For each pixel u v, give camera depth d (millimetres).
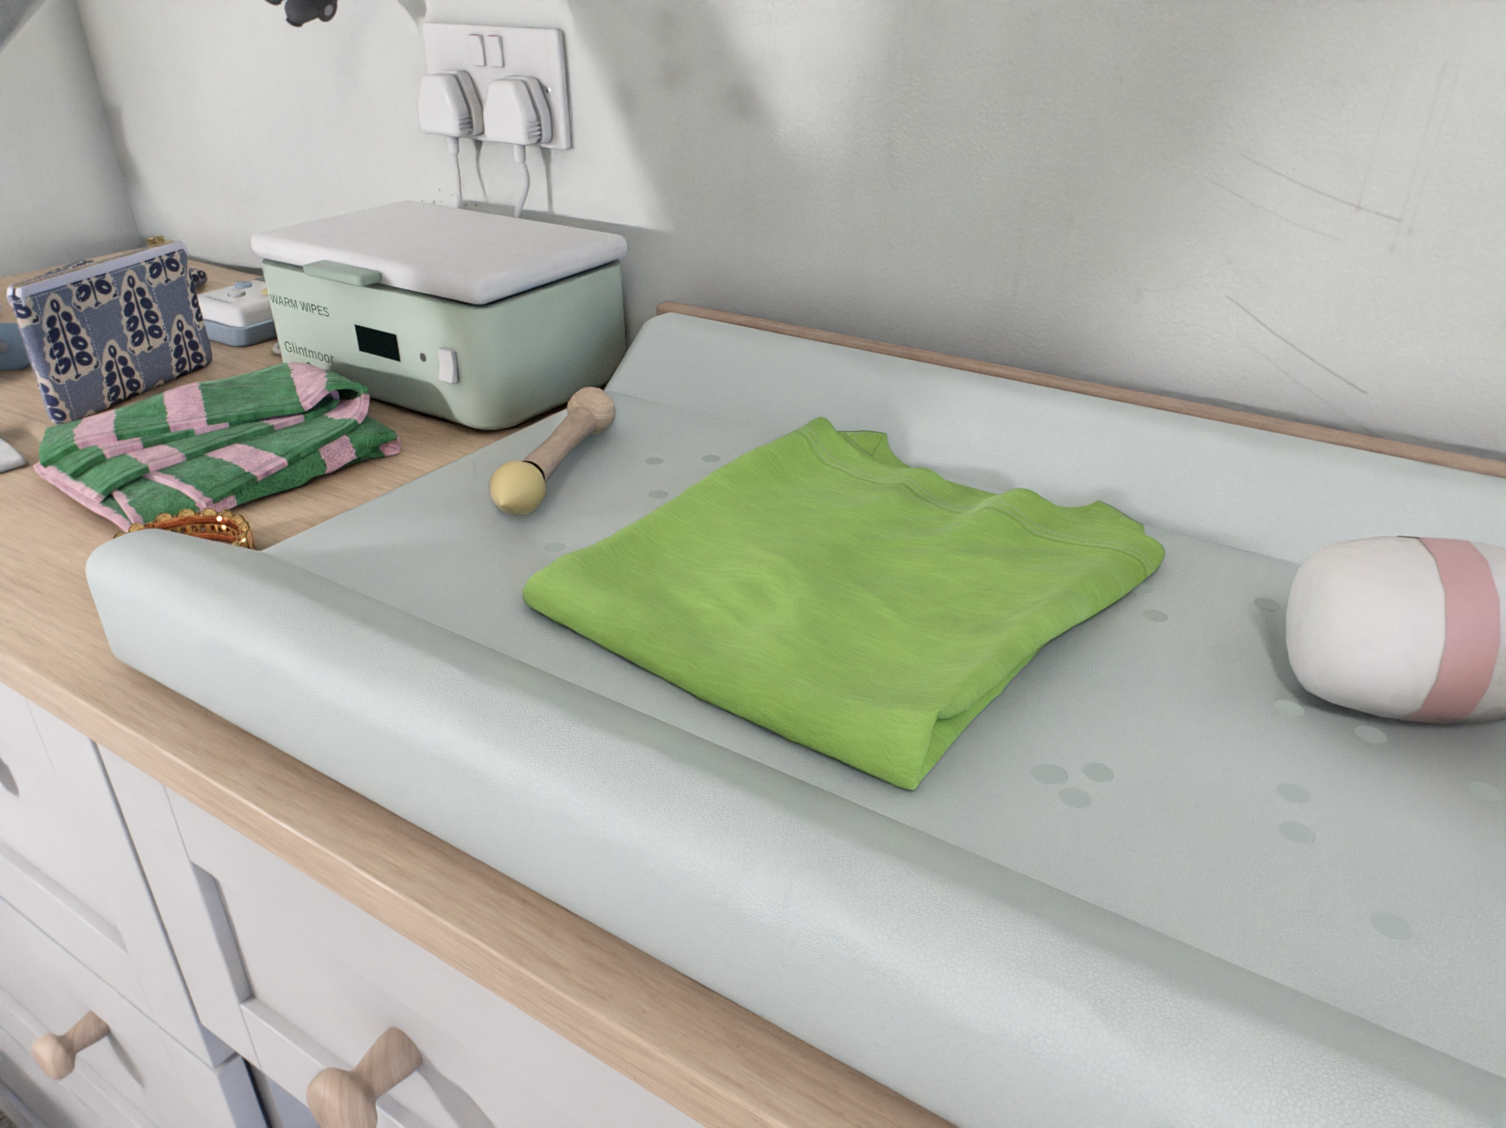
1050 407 632
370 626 425
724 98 766
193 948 574
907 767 390
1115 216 654
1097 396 664
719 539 542
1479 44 529
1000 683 445
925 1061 296
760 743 420
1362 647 400
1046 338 709
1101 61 623
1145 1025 267
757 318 792
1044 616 457
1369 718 434
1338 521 546
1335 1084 253
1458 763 410
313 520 643
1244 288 632
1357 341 611
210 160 1119
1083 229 668
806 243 778
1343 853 369
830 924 301
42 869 708
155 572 461
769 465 604
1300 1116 247
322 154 1021
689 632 466
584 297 778
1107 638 484
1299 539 548
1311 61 569
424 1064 485
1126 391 663
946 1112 300
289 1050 557
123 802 538
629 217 855
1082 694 447
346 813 426
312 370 758
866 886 306
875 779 402
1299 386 637
